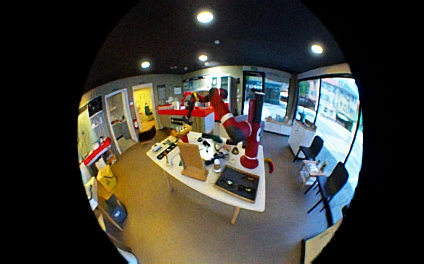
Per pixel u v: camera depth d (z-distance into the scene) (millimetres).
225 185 615
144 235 417
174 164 792
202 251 507
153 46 904
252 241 591
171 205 994
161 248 385
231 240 644
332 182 420
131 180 1118
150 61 1461
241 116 2469
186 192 1246
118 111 2647
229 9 446
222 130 1765
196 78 4033
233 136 609
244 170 749
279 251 342
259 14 427
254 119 645
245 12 459
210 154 954
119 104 2619
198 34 1022
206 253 489
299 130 1698
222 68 3440
